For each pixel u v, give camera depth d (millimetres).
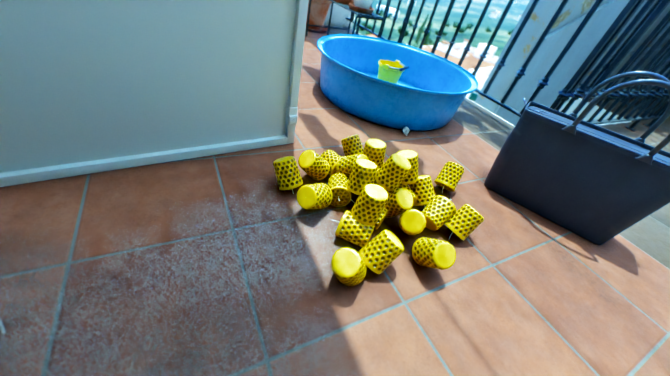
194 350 451
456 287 642
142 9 562
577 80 1182
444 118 1251
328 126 1119
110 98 630
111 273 518
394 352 507
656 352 611
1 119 558
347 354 489
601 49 1102
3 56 505
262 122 878
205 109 758
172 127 743
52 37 522
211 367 438
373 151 775
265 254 612
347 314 544
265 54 747
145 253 561
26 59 523
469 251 737
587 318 645
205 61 682
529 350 559
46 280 488
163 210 650
